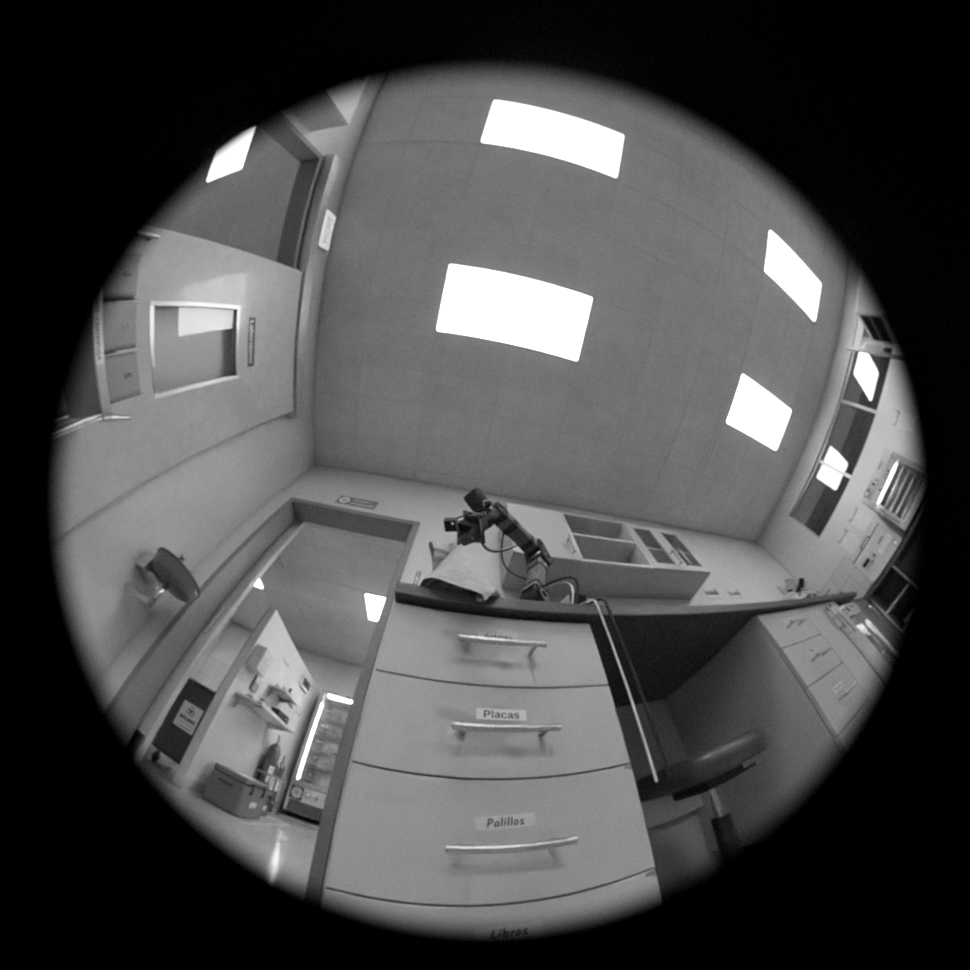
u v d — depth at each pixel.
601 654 0.680
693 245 1.437
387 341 1.960
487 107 0.882
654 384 2.111
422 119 0.932
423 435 2.357
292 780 1.836
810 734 0.291
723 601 1.731
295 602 3.478
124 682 0.385
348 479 2.325
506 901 0.118
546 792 0.264
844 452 2.269
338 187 1.174
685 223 1.339
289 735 2.197
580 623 0.587
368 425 2.295
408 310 1.847
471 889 0.131
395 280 1.718
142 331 0.449
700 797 0.512
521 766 0.300
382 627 1.159
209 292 0.697
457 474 2.534
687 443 2.366
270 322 1.218
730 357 1.911
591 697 0.420
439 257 1.643
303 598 3.418
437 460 2.468
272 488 1.793
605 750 0.326
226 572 1.138
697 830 0.413
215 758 0.991
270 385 1.431
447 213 1.452
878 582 0.898
